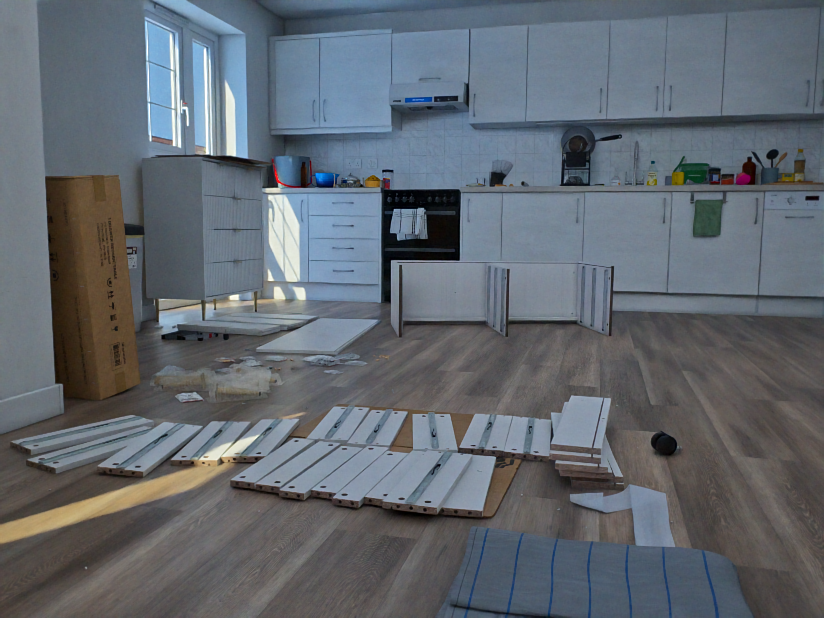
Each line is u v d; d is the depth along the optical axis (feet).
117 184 8.005
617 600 3.489
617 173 18.318
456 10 19.237
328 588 3.823
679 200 16.544
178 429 6.471
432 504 4.706
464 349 11.537
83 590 3.779
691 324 14.922
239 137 18.728
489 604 3.440
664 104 17.203
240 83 18.557
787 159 17.573
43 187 7.030
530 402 8.010
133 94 14.112
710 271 16.539
